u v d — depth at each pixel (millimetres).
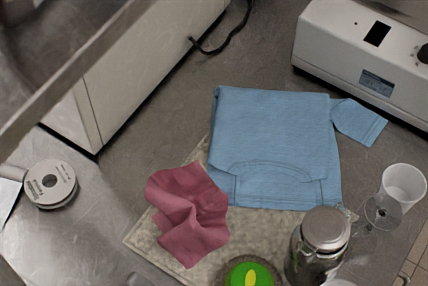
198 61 1138
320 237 770
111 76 932
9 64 408
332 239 769
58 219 970
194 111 1079
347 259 932
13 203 977
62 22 428
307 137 1038
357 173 1011
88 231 959
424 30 992
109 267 928
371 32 994
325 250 768
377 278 915
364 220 966
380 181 1003
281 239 945
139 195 992
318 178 995
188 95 1097
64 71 408
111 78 935
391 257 933
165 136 1051
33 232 959
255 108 1067
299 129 1047
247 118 1057
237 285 857
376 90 1034
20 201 987
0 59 410
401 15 1010
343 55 1018
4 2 396
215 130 1032
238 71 1125
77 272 924
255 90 1082
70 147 1041
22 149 1039
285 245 940
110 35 436
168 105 1086
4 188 988
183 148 1038
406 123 1063
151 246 941
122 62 940
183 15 1044
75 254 939
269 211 971
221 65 1133
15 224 966
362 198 986
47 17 430
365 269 923
